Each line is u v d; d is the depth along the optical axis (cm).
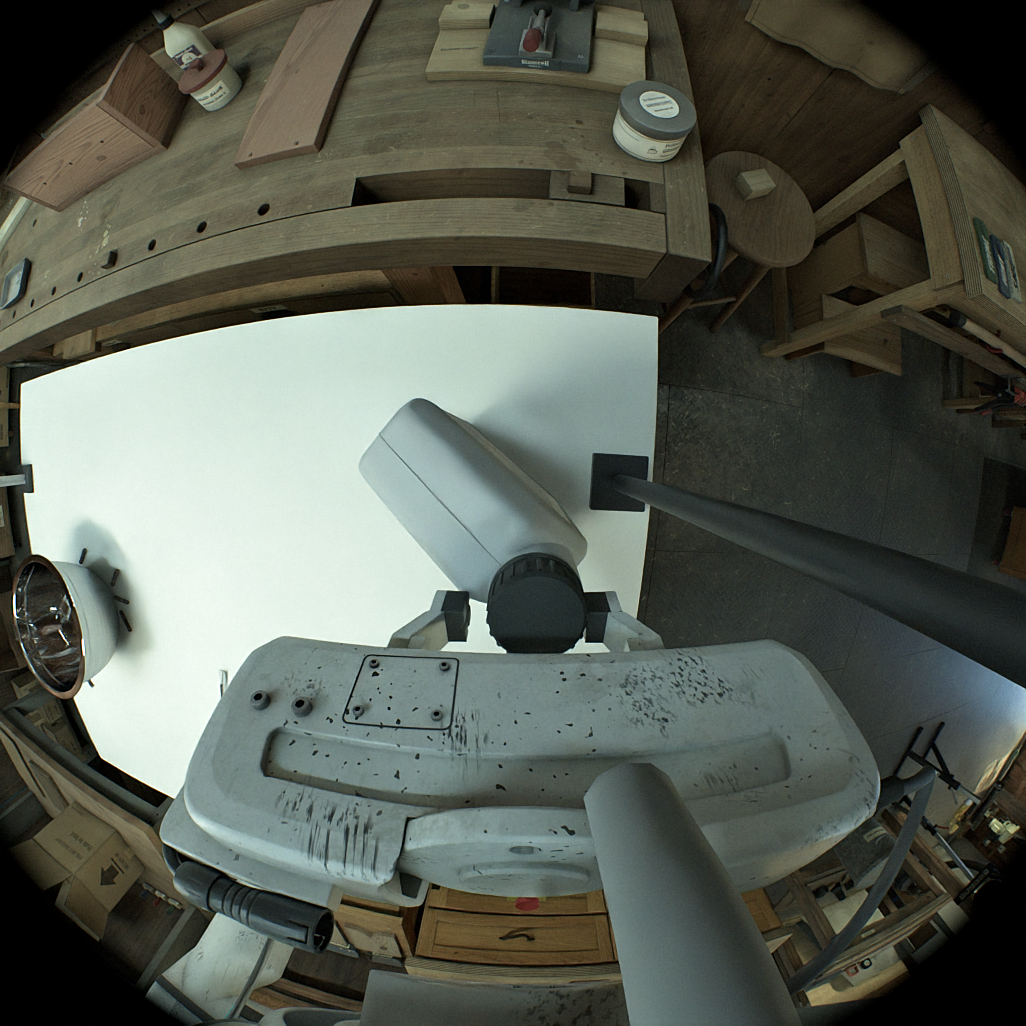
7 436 124.4
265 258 37.0
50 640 35.6
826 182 65.5
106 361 37.5
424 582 41.2
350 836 5.9
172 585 42.4
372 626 42.2
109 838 58.1
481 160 34.6
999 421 111.8
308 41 28.5
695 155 33.6
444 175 36.1
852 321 72.8
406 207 35.7
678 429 124.6
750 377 120.9
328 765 7.7
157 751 48.7
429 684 10.3
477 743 8.5
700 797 6.9
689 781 7.3
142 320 61.8
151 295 39.3
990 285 32.6
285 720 8.6
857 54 23.5
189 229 35.5
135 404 38.5
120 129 23.9
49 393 38.2
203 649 43.8
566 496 39.4
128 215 34.5
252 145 32.0
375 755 8.2
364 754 8.2
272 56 30.1
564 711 9.4
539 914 80.2
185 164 33.5
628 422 38.2
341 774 7.6
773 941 58.0
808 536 10.4
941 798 163.5
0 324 36.4
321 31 28.2
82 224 34.1
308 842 5.6
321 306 68.3
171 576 42.2
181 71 29.1
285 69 29.5
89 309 37.1
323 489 39.8
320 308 69.4
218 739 7.5
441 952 64.8
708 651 11.1
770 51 34.2
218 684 44.7
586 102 32.7
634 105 27.7
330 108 32.2
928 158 33.9
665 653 11.3
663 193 34.8
